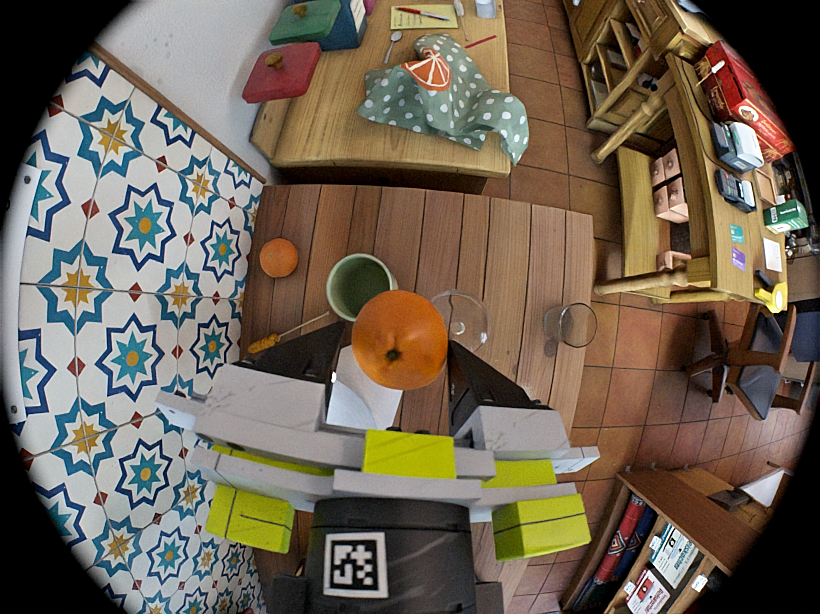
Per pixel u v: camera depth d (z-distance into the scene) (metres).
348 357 0.305
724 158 0.492
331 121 0.458
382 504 0.071
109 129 0.151
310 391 0.101
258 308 0.461
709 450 1.220
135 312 0.236
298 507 0.094
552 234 0.435
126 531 0.177
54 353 0.133
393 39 0.451
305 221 0.458
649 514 1.056
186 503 0.297
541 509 0.079
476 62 0.444
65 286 0.145
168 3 0.139
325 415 0.123
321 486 0.076
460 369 0.145
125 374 0.222
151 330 0.263
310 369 0.119
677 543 0.700
